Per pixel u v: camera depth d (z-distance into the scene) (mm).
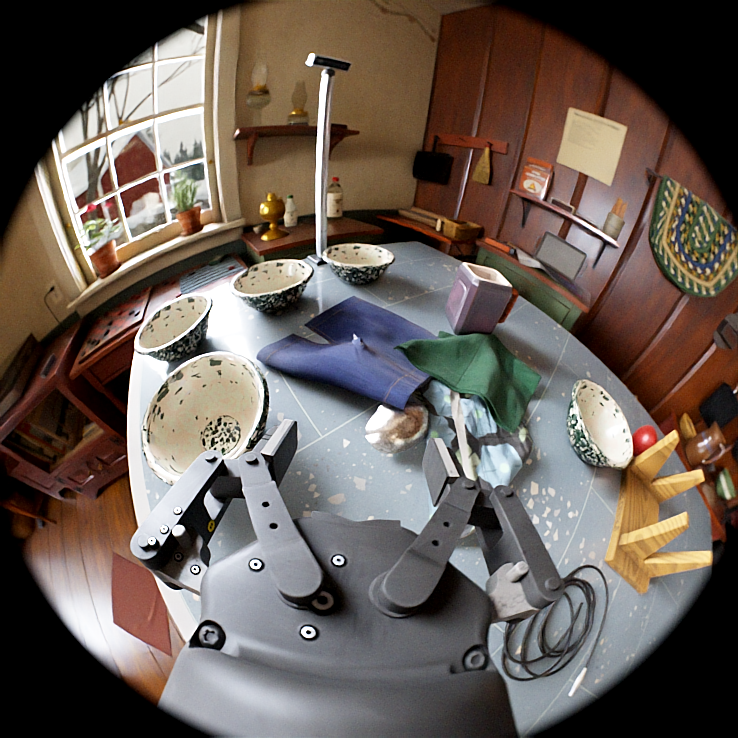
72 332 368
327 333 344
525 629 92
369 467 220
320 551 52
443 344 328
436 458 110
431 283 506
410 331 365
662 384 507
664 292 385
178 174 435
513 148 639
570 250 743
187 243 704
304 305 396
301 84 411
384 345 330
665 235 243
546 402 296
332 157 836
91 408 428
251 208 816
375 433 221
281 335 338
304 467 213
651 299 464
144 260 563
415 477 216
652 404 579
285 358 280
